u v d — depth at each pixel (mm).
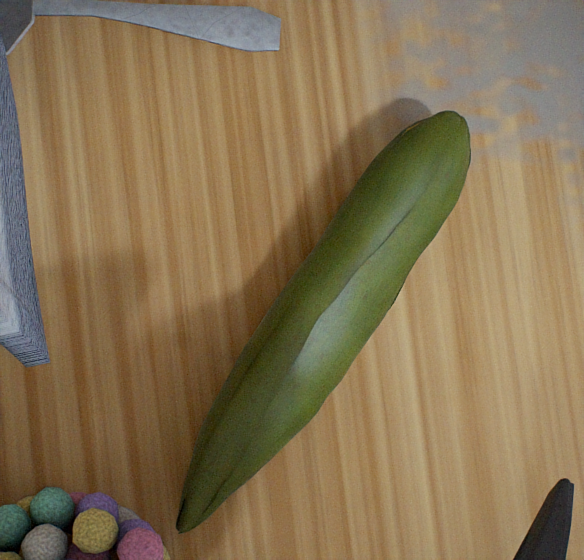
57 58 640
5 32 630
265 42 640
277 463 614
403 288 629
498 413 621
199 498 592
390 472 615
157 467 612
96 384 617
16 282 378
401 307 627
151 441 614
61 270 625
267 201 633
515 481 617
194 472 593
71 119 636
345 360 596
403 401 621
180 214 631
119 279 625
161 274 626
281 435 592
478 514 614
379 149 638
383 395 621
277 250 629
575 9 651
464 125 608
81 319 622
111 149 634
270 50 642
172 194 632
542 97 644
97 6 625
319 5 648
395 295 604
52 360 618
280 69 643
